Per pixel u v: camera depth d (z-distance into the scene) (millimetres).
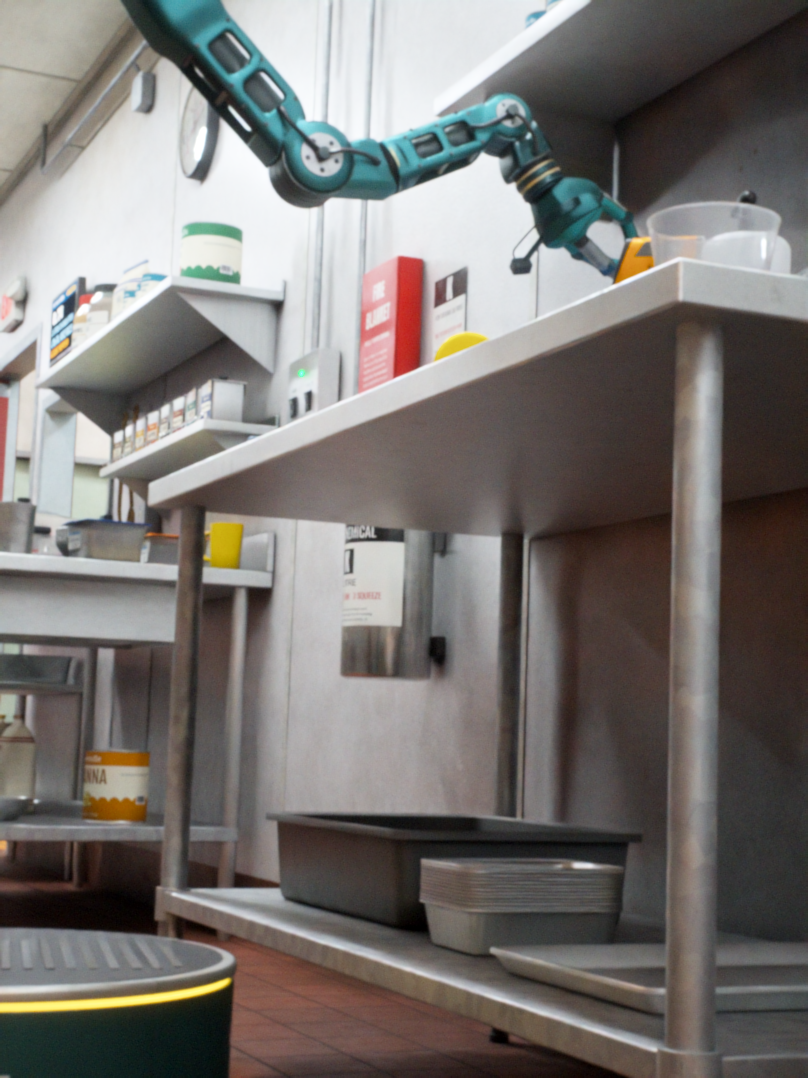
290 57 4647
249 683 4551
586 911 2117
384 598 3395
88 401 5836
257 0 4945
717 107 2752
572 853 2429
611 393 1850
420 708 3576
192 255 4563
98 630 4390
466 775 3361
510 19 3452
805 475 2350
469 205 3555
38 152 7528
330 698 4029
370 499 2730
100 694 5925
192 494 2744
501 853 2384
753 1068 1476
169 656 5227
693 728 1487
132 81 6185
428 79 3798
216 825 4457
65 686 5972
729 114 2719
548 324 1676
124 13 6064
